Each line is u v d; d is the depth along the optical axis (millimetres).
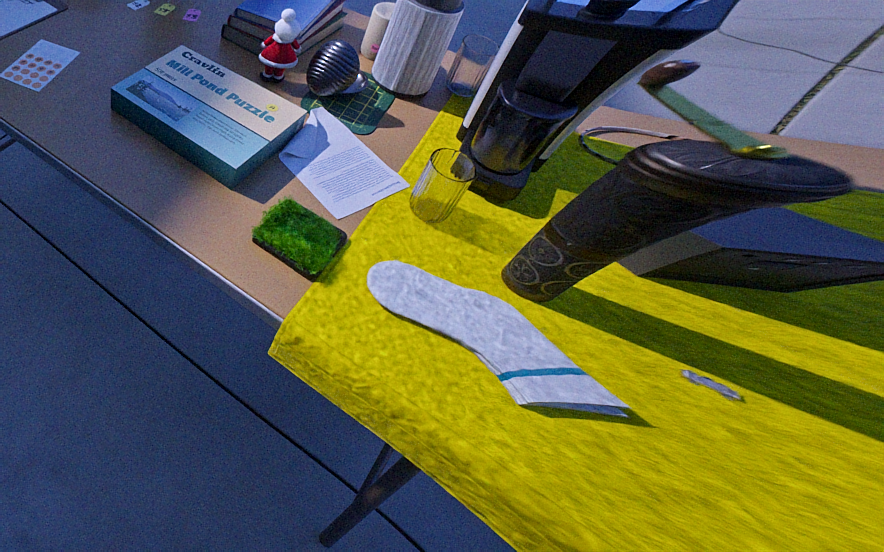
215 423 1303
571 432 598
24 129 1005
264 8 1100
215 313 1513
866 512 598
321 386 702
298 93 1036
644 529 559
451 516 1136
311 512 1140
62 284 1603
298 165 905
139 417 1326
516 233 774
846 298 726
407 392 625
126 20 1249
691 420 621
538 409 610
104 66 1130
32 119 1024
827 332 698
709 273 710
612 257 617
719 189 536
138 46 1174
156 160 932
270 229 798
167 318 1510
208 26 1213
